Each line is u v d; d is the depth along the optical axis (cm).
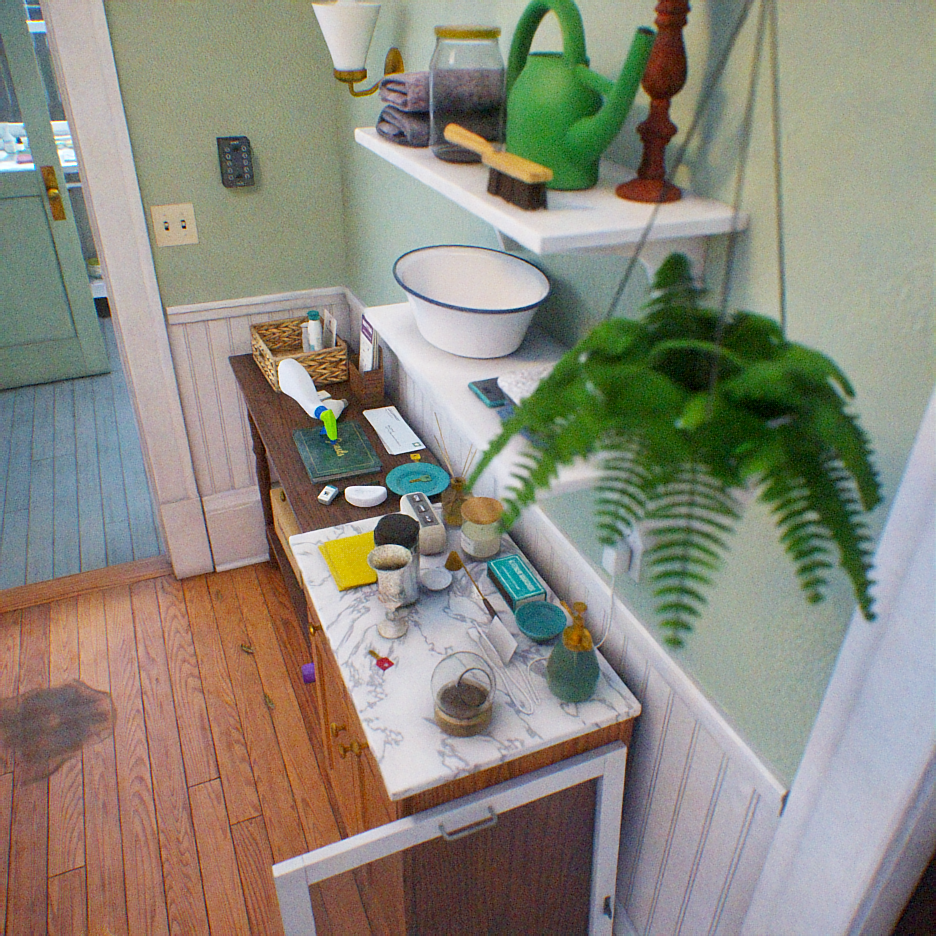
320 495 181.6
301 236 243.0
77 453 352.9
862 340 78.3
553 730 123.2
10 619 264.2
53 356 404.4
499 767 123.2
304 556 158.2
